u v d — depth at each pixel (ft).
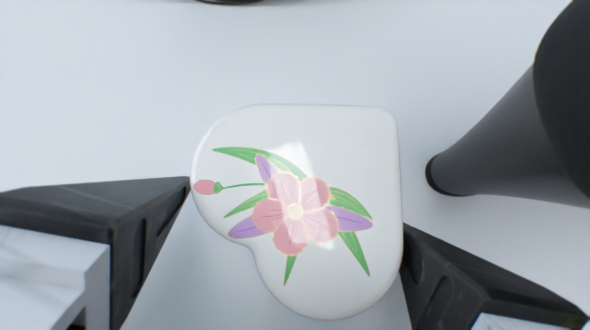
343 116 0.365
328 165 0.349
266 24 0.546
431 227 0.489
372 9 0.561
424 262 0.314
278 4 0.555
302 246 0.333
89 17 0.535
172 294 0.454
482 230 0.491
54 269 0.178
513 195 0.343
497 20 0.567
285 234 0.335
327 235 0.336
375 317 0.460
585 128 0.177
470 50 0.553
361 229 0.339
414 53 0.547
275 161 0.349
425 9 0.565
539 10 0.575
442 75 0.541
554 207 0.503
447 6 0.568
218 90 0.519
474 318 0.233
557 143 0.200
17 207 0.197
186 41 0.534
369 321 0.458
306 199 0.340
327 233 0.336
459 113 0.528
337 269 0.333
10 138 0.489
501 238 0.490
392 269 0.339
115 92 0.511
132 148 0.494
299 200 0.340
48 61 0.517
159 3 0.546
